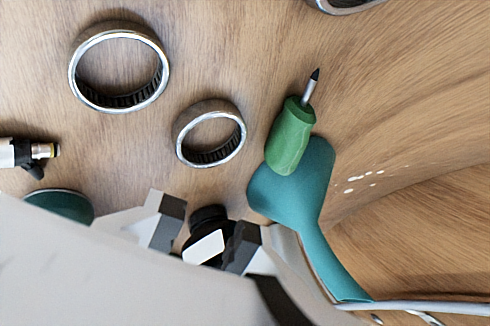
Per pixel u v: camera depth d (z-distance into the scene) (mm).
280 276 74
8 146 216
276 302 51
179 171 250
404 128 202
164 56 163
